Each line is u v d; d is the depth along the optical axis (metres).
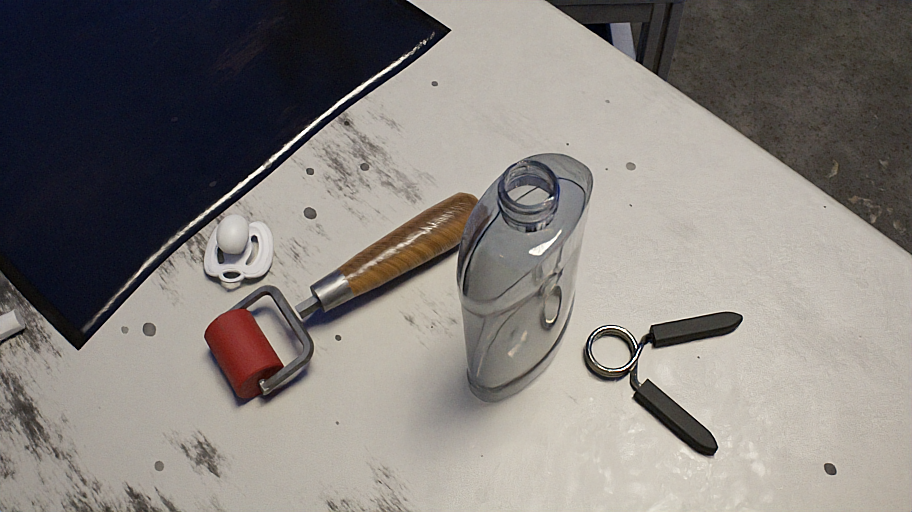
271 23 0.694
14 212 0.604
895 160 1.465
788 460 0.490
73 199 0.609
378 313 0.554
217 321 0.519
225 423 0.516
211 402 0.524
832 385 0.514
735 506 0.477
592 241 0.577
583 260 0.569
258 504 0.488
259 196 0.606
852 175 1.452
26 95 0.664
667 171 0.605
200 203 0.603
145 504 0.489
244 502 0.489
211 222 0.595
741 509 0.476
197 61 0.675
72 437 0.512
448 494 0.489
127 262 0.579
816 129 1.507
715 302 0.549
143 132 0.639
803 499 0.476
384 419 0.515
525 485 0.490
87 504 0.489
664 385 0.520
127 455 0.506
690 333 0.528
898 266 0.556
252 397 0.525
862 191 1.433
